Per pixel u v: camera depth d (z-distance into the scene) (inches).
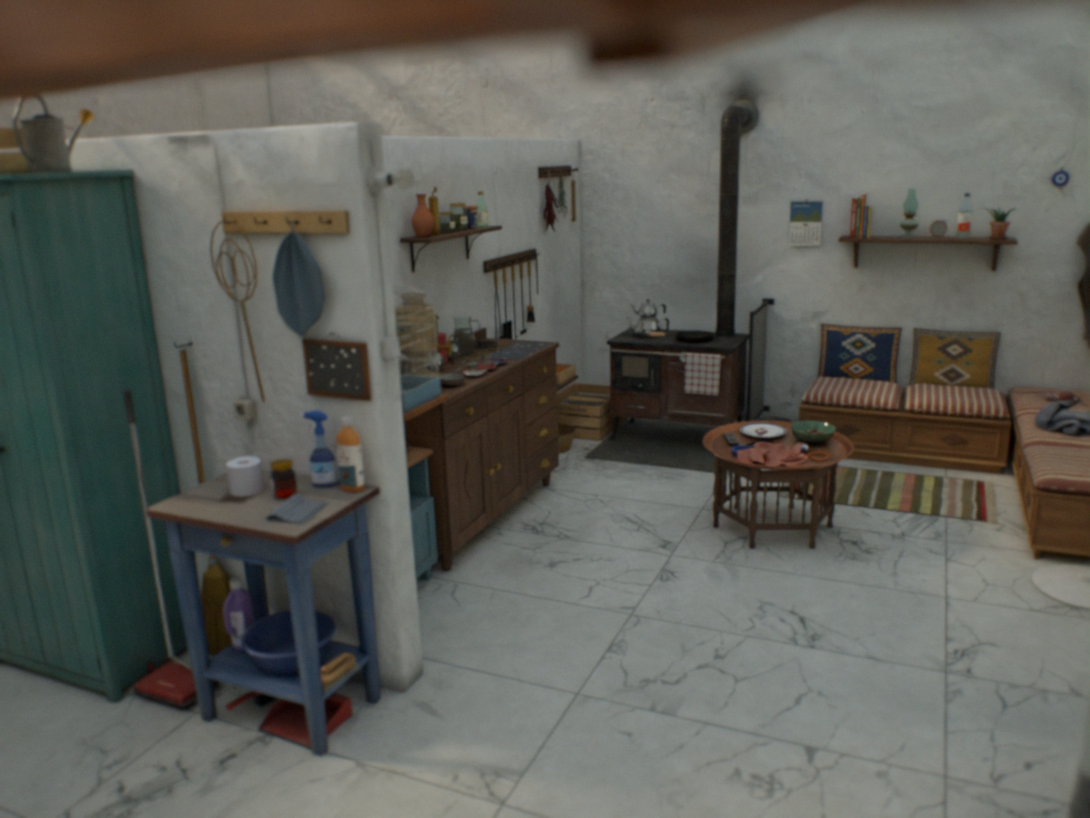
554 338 237.12
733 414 217.59
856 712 115.57
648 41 20.77
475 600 148.53
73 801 103.15
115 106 226.52
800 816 97.69
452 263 183.62
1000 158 201.10
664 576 154.91
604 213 243.57
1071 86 191.73
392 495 115.88
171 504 109.75
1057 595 142.07
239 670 115.53
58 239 108.59
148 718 118.75
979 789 100.68
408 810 100.56
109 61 23.60
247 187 110.42
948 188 207.21
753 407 225.26
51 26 24.12
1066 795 99.11
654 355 217.84
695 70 223.47
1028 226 202.46
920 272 214.63
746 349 225.91
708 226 232.77
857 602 143.77
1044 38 191.39
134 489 122.78
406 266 167.71
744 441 173.03
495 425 168.14
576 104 238.47
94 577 117.46
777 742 110.24
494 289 202.17
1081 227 198.14
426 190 171.82
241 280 114.84
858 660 127.39
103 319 115.69
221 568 129.06
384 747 111.65
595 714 117.08
